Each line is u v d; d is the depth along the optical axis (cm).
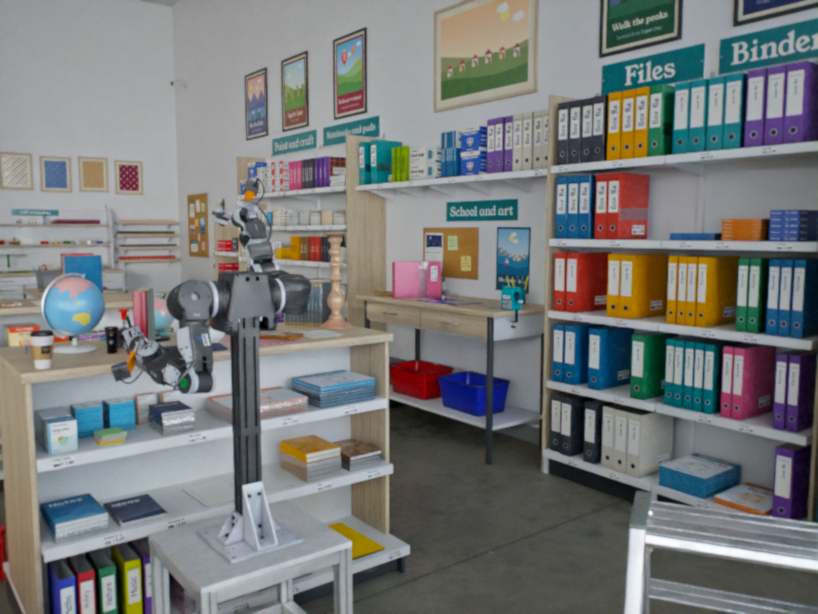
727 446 347.2
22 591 233.3
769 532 142.4
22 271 796.8
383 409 286.1
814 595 265.3
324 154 627.1
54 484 235.9
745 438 339.7
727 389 313.0
